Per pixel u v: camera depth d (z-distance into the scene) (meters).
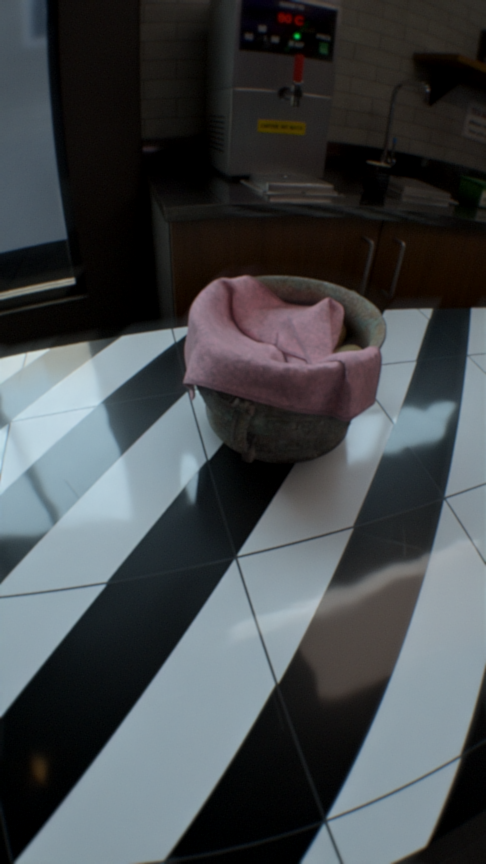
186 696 0.286
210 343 0.384
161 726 0.265
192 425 0.513
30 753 0.229
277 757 0.252
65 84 0.796
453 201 1.023
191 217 0.696
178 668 0.303
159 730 0.262
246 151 0.842
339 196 0.824
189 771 0.239
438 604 0.351
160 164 1.069
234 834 0.202
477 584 0.365
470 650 0.314
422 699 0.284
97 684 0.284
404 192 0.979
